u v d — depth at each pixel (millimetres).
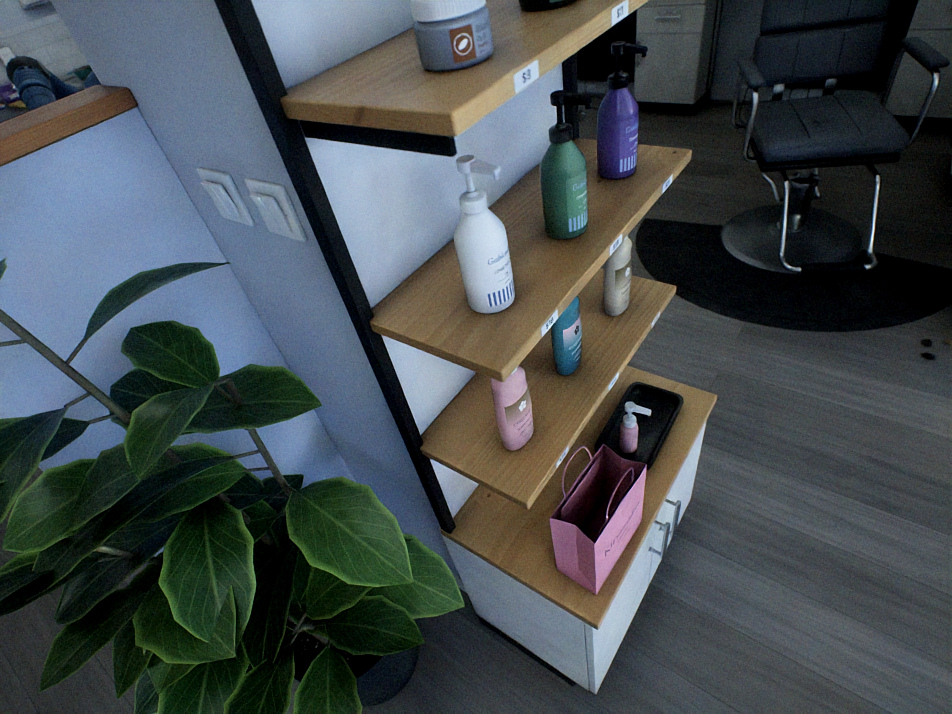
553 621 1090
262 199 739
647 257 2583
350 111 479
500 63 481
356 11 584
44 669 806
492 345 649
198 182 867
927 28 2681
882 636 1330
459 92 444
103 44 757
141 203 866
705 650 1374
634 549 1036
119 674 851
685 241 2620
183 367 738
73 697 1570
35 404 834
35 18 3497
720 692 1305
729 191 2886
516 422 837
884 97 2204
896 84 2888
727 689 1307
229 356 1084
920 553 1449
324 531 815
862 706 1240
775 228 2490
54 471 764
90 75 2055
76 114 754
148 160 854
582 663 1167
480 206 604
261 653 882
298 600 993
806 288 2239
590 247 760
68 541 762
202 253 972
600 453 992
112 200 831
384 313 734
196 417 733
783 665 1322
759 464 1717
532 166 967
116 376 919
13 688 1621
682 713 1289
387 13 617
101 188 815
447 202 809
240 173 767
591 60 4072
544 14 580
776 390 1909
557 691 1366
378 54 583
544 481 844
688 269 2462
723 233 2605
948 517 1502
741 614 1419
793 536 1538
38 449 600
